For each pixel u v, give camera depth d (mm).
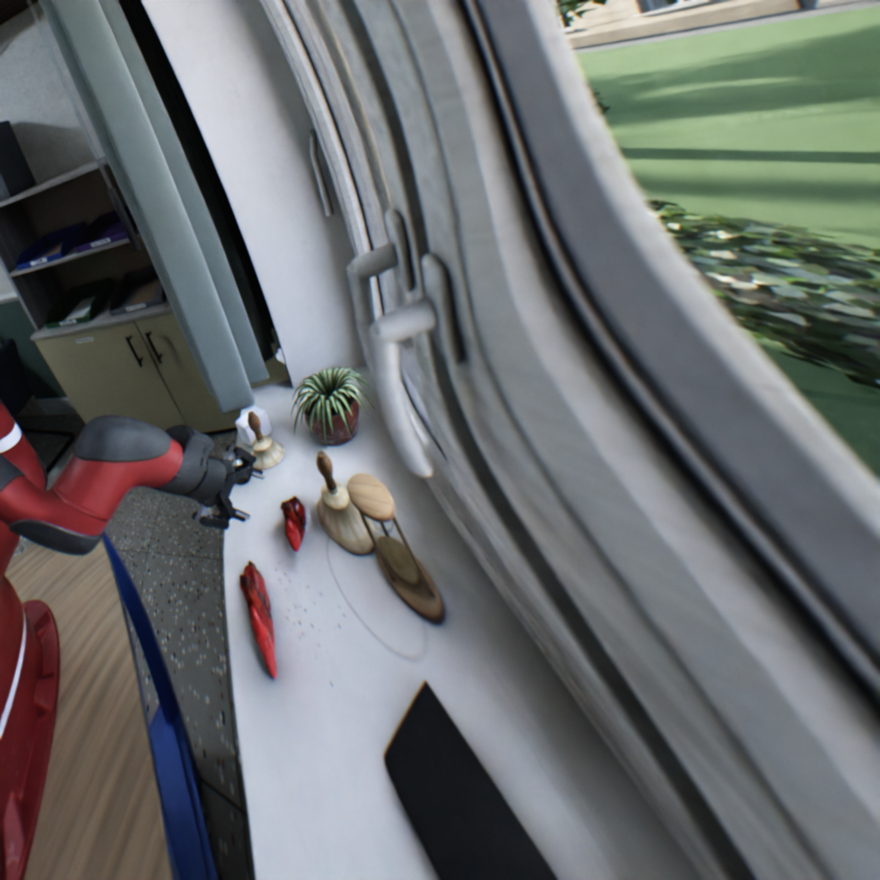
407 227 258
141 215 861
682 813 274
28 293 2025
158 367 1746
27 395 2114
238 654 446
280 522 541
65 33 844
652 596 163
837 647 143
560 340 145
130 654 560
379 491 439
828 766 156
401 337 194
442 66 145
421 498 500
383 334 198
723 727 171
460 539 461
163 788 780
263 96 813
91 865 478
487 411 181
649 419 140
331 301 834
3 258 1968
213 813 823
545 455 162
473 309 163
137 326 1737
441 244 183
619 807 360
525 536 260
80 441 433
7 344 2092
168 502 1406
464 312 167
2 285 2432
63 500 372
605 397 145
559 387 149
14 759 524
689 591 155
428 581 437
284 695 418
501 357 158
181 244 847
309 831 377
